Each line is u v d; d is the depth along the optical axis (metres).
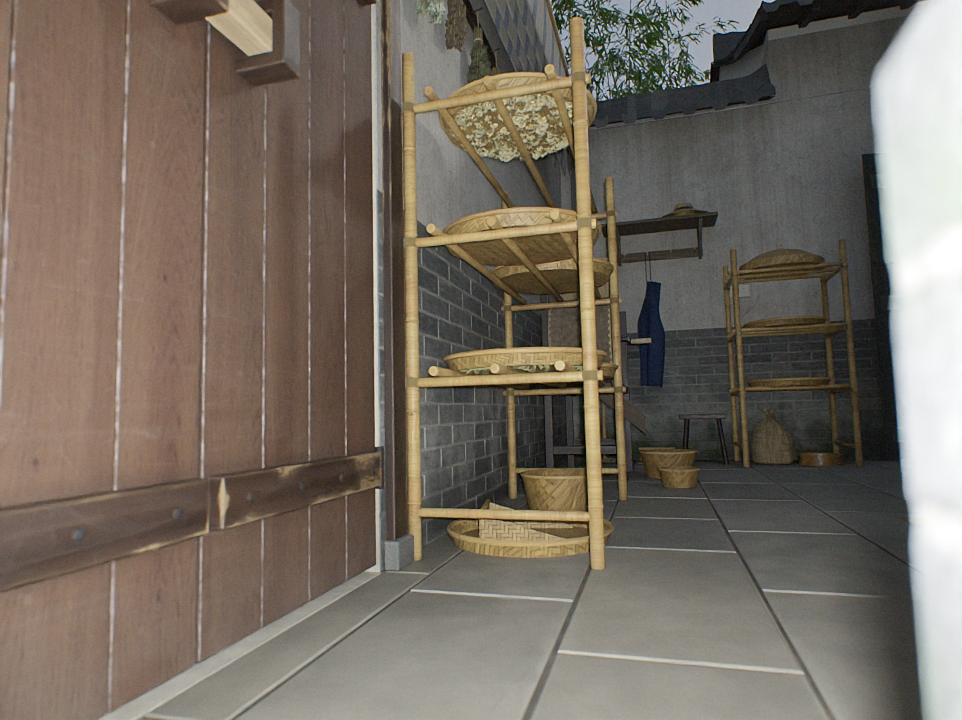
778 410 4.228
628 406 3.311
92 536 0.694
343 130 1.383
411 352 1.603
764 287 4.311
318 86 1.285
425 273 1.828
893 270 4.001
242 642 1.017
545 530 1.859
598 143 4.730
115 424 0.768
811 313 4.213
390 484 1.486
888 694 0.783
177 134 0.890
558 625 1.063
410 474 1.578
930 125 0.151
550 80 1.559
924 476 0.165
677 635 1.003
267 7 1.012
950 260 0.147
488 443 2.415
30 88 0.679
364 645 0.992
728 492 2.664
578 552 1.588
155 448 0.824
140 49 0.832
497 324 2.653
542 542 1.545
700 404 4.373
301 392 1.169
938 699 0.163
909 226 0.167
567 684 0.833
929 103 0.151
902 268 0.175
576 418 4.617
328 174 1.308
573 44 1.543
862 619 1.057
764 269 3.868
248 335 1.024
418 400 1.602
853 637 0.977
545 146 2.023
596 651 0.945
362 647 0.984
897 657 0.896
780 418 4.219
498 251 1.898
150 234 0.833
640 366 4.337
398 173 1.597
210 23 0.970
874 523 1.898
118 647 0.754
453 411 2.019
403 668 0.899
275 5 1.008
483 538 1.678
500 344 2.689
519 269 2.192
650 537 1.772
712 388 4.359
